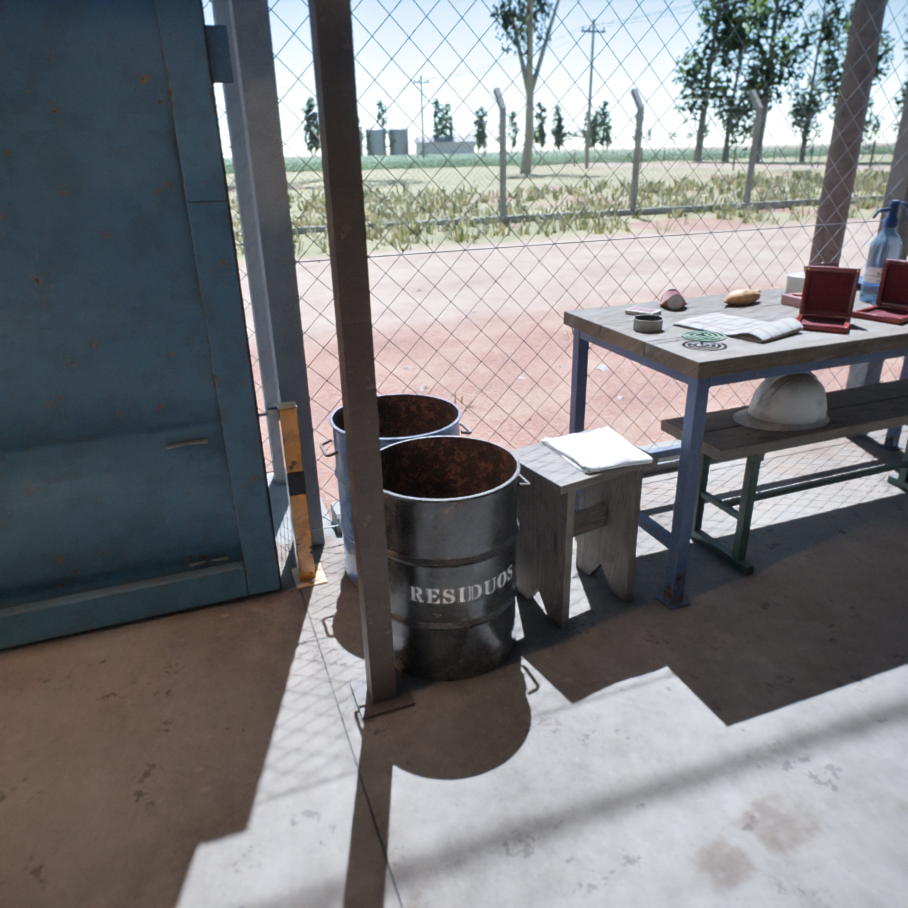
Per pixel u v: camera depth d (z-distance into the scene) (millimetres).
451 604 1695
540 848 1356
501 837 1380
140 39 1548
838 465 2939
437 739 1613
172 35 1562
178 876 1319
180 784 1513
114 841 1389
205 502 1978
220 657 1894
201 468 1957
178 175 1697
